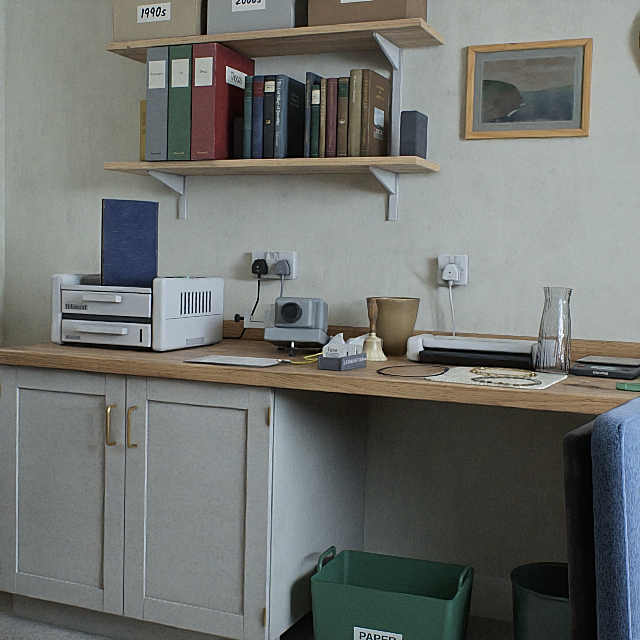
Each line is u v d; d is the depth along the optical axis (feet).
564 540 8.623
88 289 8.446
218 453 7.506
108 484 7.914
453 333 8.827
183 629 7.923
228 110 9.125
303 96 9.191
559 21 8.417
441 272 8.857
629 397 6.188
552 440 8.622
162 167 9.205
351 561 8.325
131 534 7.847
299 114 9.126
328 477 8.424
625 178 8.261
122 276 8.597
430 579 8.078
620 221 8.295
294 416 7.683
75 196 10.590
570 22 8.380
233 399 7.402
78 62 10.486
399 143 9.034
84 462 8.030
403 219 9.082
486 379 6.840
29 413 8.238
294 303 8.044
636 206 8.236
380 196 9.163
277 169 9.008
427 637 7.234
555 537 8.654
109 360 7.730
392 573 8.195
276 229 9.622
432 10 8.870
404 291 9.113
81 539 8.082
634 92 8.197
